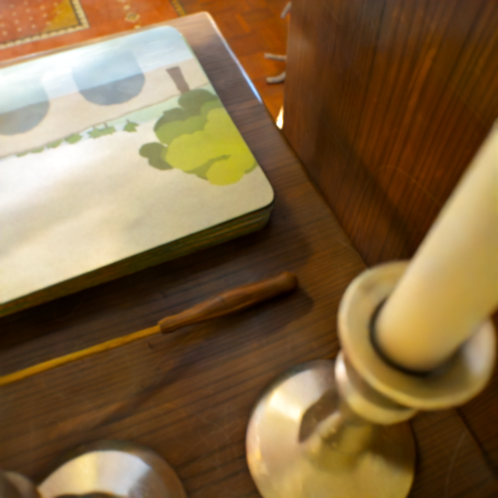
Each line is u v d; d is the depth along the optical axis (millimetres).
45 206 324
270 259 339
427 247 100
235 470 271
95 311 318
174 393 292
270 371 299
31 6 1796
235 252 342
